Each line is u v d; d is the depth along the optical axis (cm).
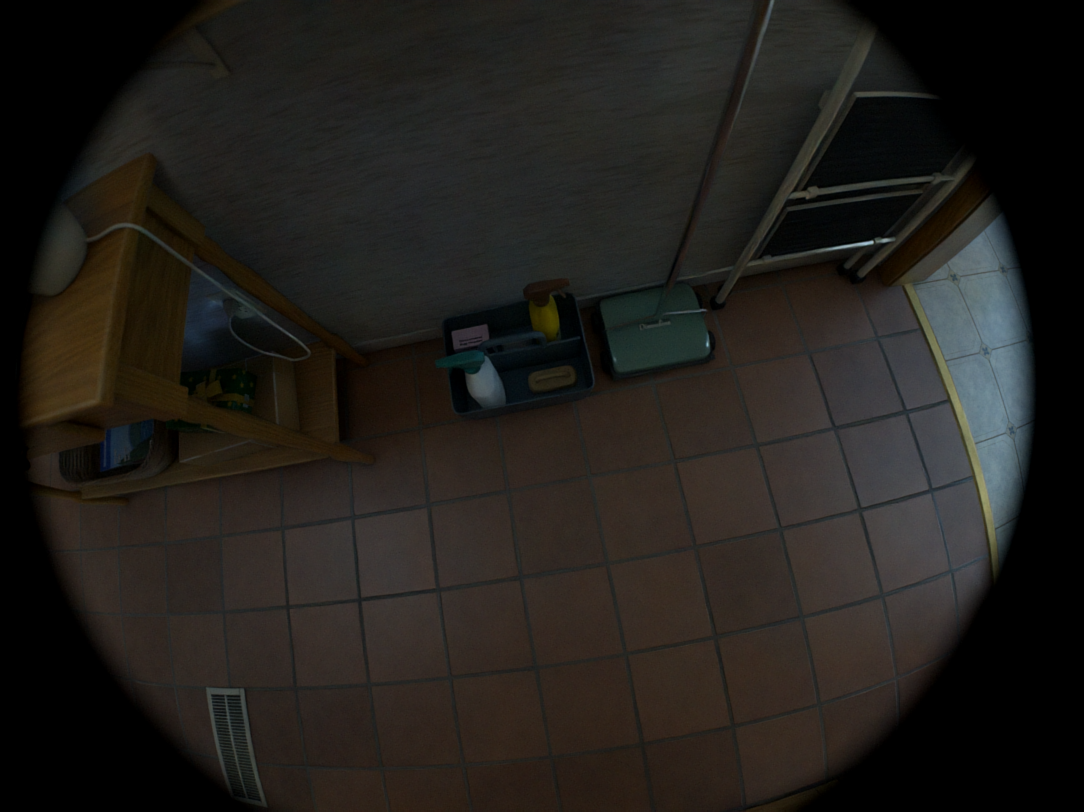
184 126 49.6
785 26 49.4
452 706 95.4
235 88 46.9
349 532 109.6
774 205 74.7
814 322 109.9
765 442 103.4
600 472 106.3
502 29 47.1
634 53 52.3
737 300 114.1
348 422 118.0
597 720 91.1
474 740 92.7
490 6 44.3
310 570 108.1
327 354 105.0
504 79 53.6
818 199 87.8
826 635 89.7
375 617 103.0
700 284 116.3
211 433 93.6
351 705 97.7
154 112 46.2
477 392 96.2
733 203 86.0
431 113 56.7
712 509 100.7
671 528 100.7
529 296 90.5
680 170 74.9
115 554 115.9
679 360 105.2
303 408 101.8
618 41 50.5
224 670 103.1
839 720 83.7
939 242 88.8
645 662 93.4
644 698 91.2
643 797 84.9
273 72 46.4
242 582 109.2
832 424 102.4
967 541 89.8
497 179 70.7
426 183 68.9
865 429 100.9
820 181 71.4
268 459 99.3
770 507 99.1
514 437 111.3
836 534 95.4
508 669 96.4
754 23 36.9
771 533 97.5
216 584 109.8
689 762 86.0
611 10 46.5
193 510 116.6
